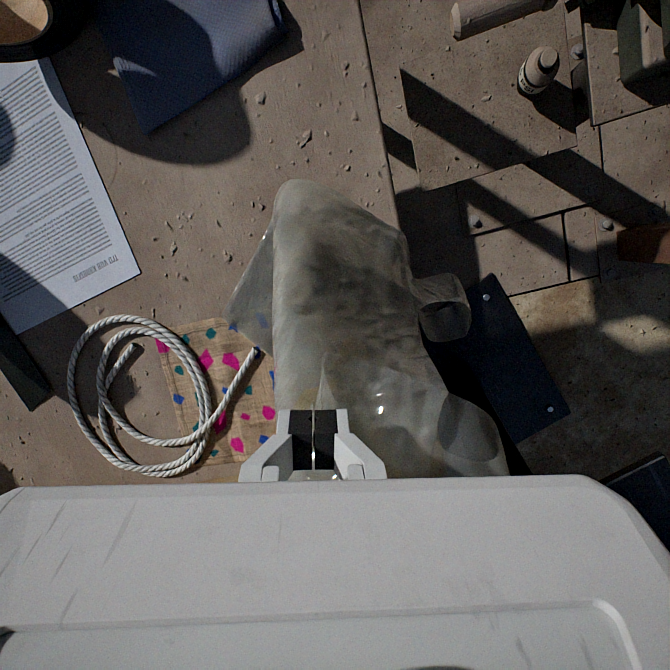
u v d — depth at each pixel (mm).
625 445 1253
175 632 86
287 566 97
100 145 388
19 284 436
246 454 435
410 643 86
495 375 1256
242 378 417
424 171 763
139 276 412
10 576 93
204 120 368
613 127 1074
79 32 362
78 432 468
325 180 362
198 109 366
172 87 356
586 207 1125
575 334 1205
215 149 372
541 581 96
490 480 123
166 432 448
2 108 395
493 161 741
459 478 124
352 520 108
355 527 107
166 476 454
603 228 1121
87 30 367
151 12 349
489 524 109
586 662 83
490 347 1240
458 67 717
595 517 111
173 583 93
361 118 346
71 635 85
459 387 1171
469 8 342
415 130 750
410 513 111
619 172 1094
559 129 713
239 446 435
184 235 395
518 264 1186
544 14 680
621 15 425
